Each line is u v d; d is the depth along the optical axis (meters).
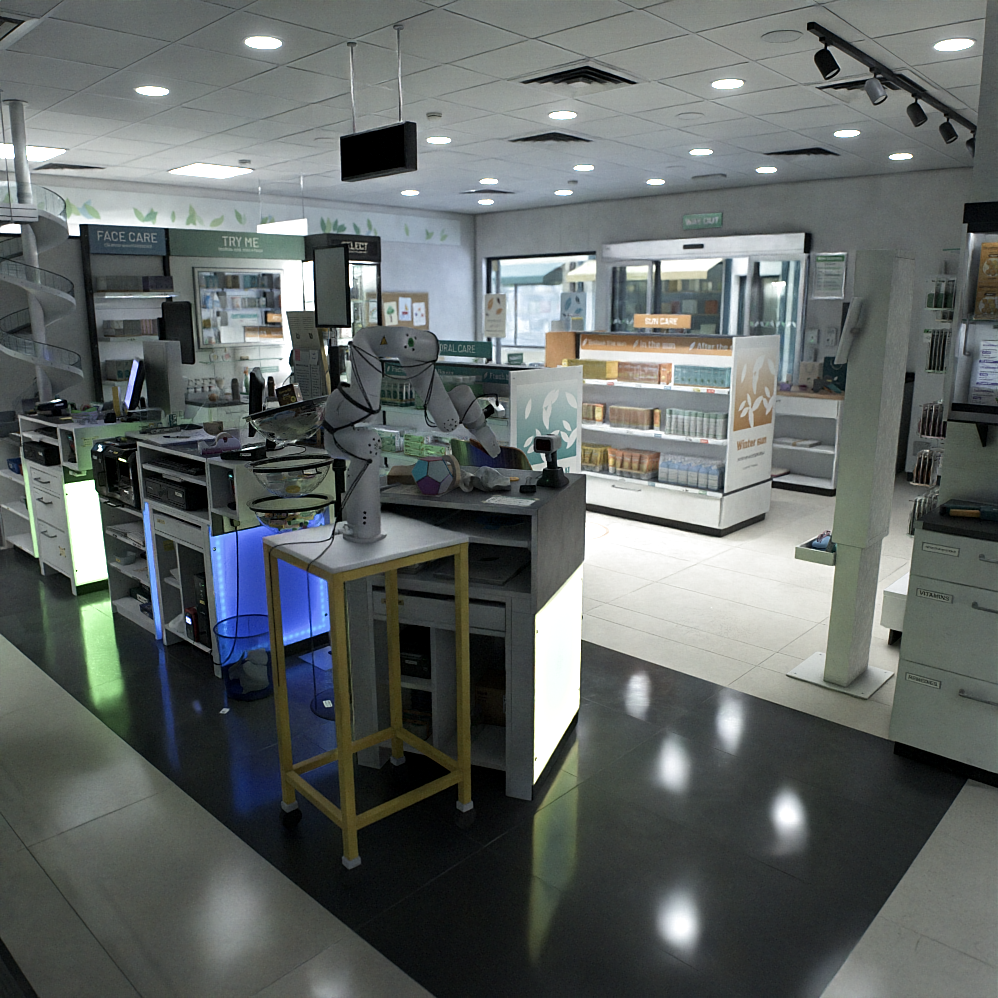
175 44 3.991
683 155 7.148
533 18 3.714
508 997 1.938
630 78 4.679
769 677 3.645
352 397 2.273
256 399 3.423
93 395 5.934
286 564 3.803
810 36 3.914
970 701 2.722
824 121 5.746
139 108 5.272
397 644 2.745
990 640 2.648
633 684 3.593
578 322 6.853
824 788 2.788
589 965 2.035
